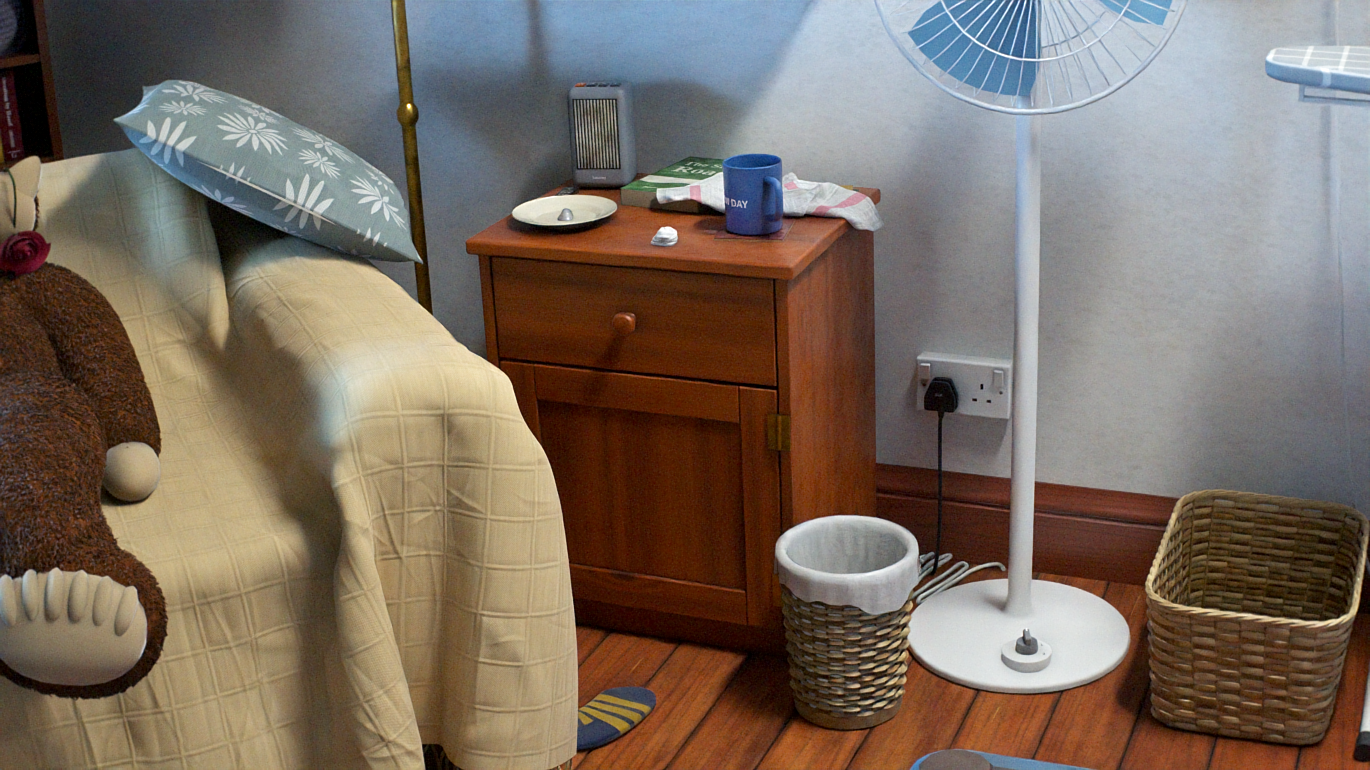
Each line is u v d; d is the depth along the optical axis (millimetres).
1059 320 2727
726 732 2481
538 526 2116
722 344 2499
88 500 1883
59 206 2453
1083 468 2796
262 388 2300
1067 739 2418
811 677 2460
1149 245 2633
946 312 2793
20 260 2223
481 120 2985
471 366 2083
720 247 2491
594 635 2751
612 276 2527
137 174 2505
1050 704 2503
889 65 2689
